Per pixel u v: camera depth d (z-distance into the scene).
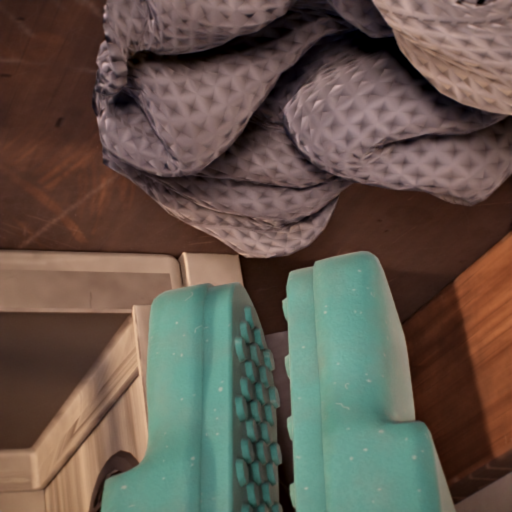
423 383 0.532
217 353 0.155
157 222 0.438
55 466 0.590
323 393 0.146
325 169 0.335
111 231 0.439
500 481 0.522
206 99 0.311
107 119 0.329
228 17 0.282
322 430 0.143
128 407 0.510
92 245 0.447
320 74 0.349
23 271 0.436
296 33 0.322
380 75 0.324
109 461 0.523
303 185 0.364
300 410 0.146
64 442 0.578
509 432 0.478
